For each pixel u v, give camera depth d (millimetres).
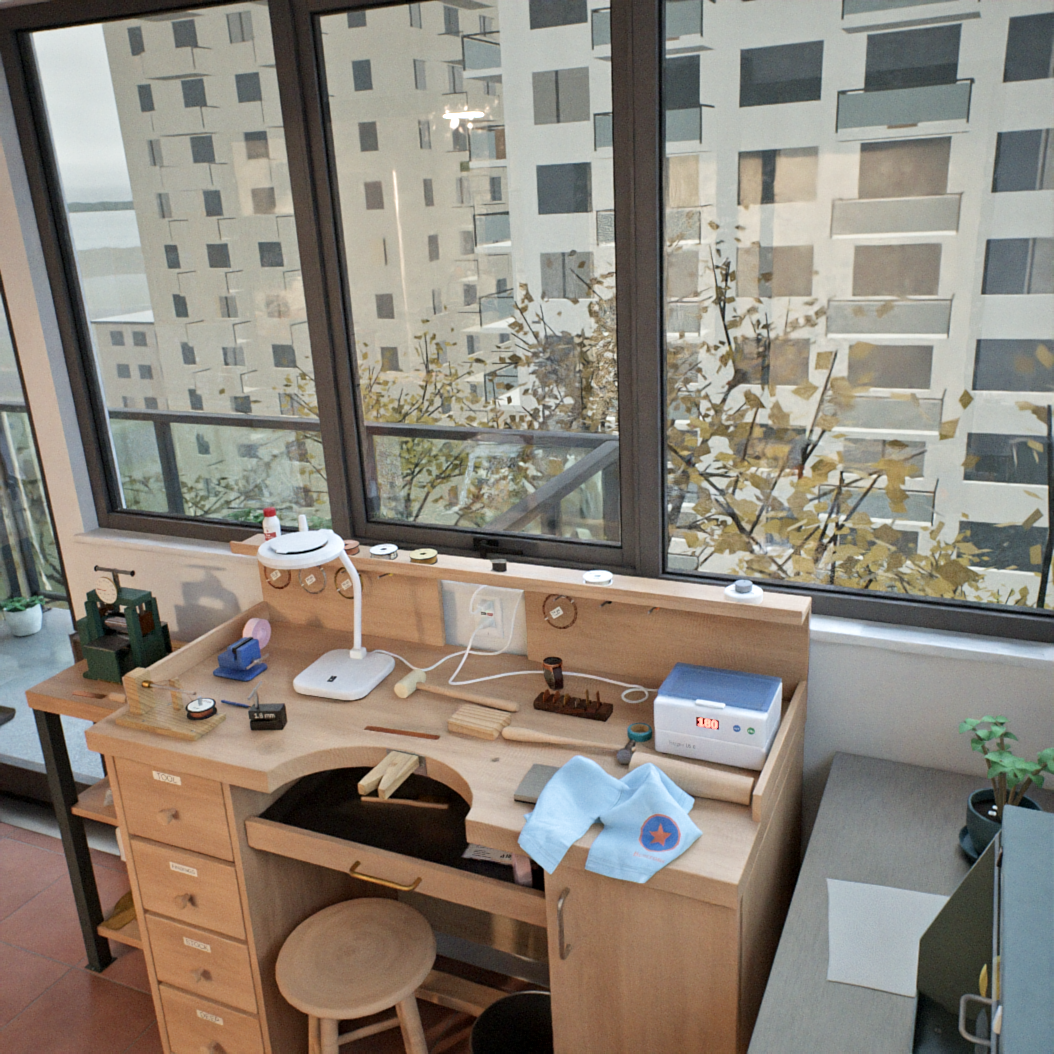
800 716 1873
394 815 2024
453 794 2083
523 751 1817
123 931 2572
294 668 2188
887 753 1929
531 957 2402
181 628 2650
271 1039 2100
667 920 1541
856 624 1900
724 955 1516
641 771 1649
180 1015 2202
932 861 1630
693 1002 1569
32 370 2581
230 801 1916
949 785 1825
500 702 1957
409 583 2236
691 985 1561
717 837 1553
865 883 1588
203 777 1874
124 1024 2447
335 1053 1923
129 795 2040
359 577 2260
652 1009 1609
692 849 1528
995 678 1800
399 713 1973
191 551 2515
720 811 1616
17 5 2296
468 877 1749
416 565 2109
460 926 2470
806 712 1940
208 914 2052
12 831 3230
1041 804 1760
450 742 1860
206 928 2090
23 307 2524
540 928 2362
